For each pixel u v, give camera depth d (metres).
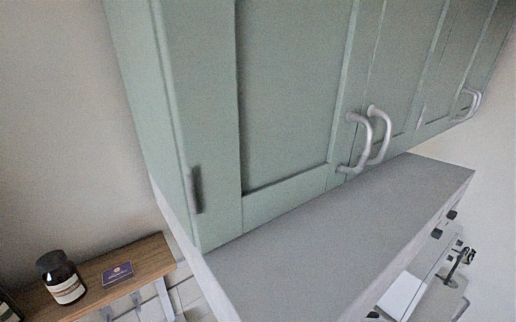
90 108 0.384
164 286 0.620
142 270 0.454
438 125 0.655
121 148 0.438
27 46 0.314
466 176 0.441
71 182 0.408
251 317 0.192
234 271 0.235
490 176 0.958
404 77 0.412
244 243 0.272
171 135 0.201
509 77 0.840
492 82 0.879
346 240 0.277
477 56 0.631
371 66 0.317
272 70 0.222
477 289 1.111
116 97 0.401
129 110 0.421
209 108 0.188
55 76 0.343
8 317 0.338
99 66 0.370
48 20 0.317
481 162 0.969
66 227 0.431
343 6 0.249
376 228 0.298
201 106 0.183
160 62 0.170
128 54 0.270
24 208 0.380
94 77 0.372
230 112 0.202
